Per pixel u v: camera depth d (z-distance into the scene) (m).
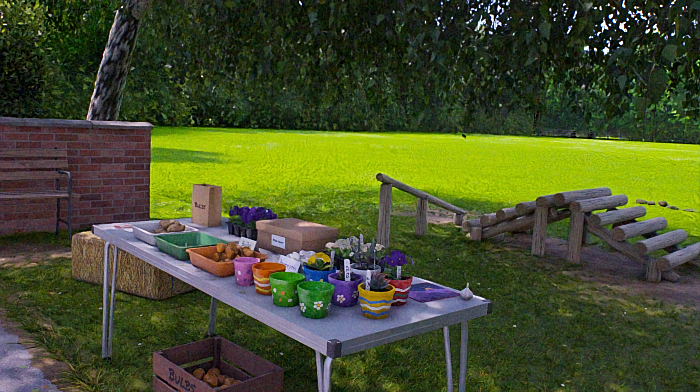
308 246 2.433
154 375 2.909
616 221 5.864
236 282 2.068
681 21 1.417
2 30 5.711
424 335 3.650
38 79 6.244
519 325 3.927
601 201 6.062
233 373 2.842
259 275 1.924
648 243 5.387
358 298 1.960
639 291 4.931
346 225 7.225
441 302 1.965
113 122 6.241
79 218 6.093
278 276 1.895
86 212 6.131
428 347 3.459
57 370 2.905
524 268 5.517
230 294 1.942
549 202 6.003
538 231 6.031
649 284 5.177
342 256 2.288
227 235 2.841
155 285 3.983
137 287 4.063
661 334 3.900
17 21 6.033
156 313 3.785
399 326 1.715
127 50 7.082
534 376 3.135
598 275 5.402
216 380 2.724
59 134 5.867
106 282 2.920
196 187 3.070
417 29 2.761
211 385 2.705
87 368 2.946
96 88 7.044
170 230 2.643
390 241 6.415
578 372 3.218
